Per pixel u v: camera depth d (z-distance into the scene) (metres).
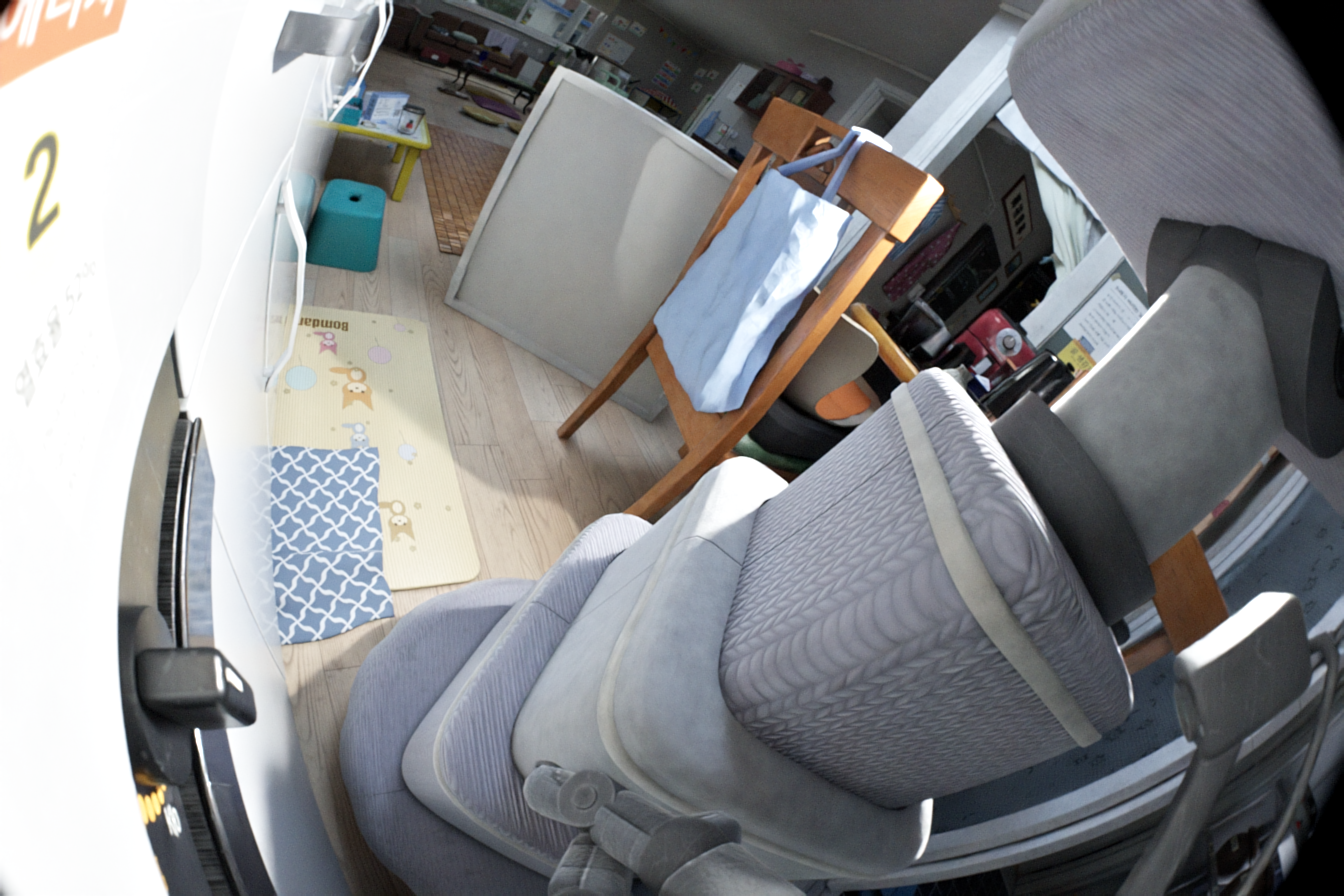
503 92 4.541
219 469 0.170
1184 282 0.098
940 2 1.184
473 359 1.186
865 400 0.884
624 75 4.460
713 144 3.356
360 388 0.896
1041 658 0.110
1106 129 0.112
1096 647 0.103
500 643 0.327
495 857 0.384
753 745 0.183
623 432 1.354
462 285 1.242
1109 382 0.133
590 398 1.112
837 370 0.690
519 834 0.229
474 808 0.231
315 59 0.183
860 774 0.181
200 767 0.062
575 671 0.253
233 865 0.050
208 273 0.114
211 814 0.056
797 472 0.881
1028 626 0.110
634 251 1.130
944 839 0.573
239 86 0.076
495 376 1.194
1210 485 0.088
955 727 0.142
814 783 0.184
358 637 0.616
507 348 1.299
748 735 0.186
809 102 2.643
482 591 0.621
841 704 0.158
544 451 1.123
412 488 0.834
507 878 0.371
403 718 0.443
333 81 0.356
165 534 0.090
